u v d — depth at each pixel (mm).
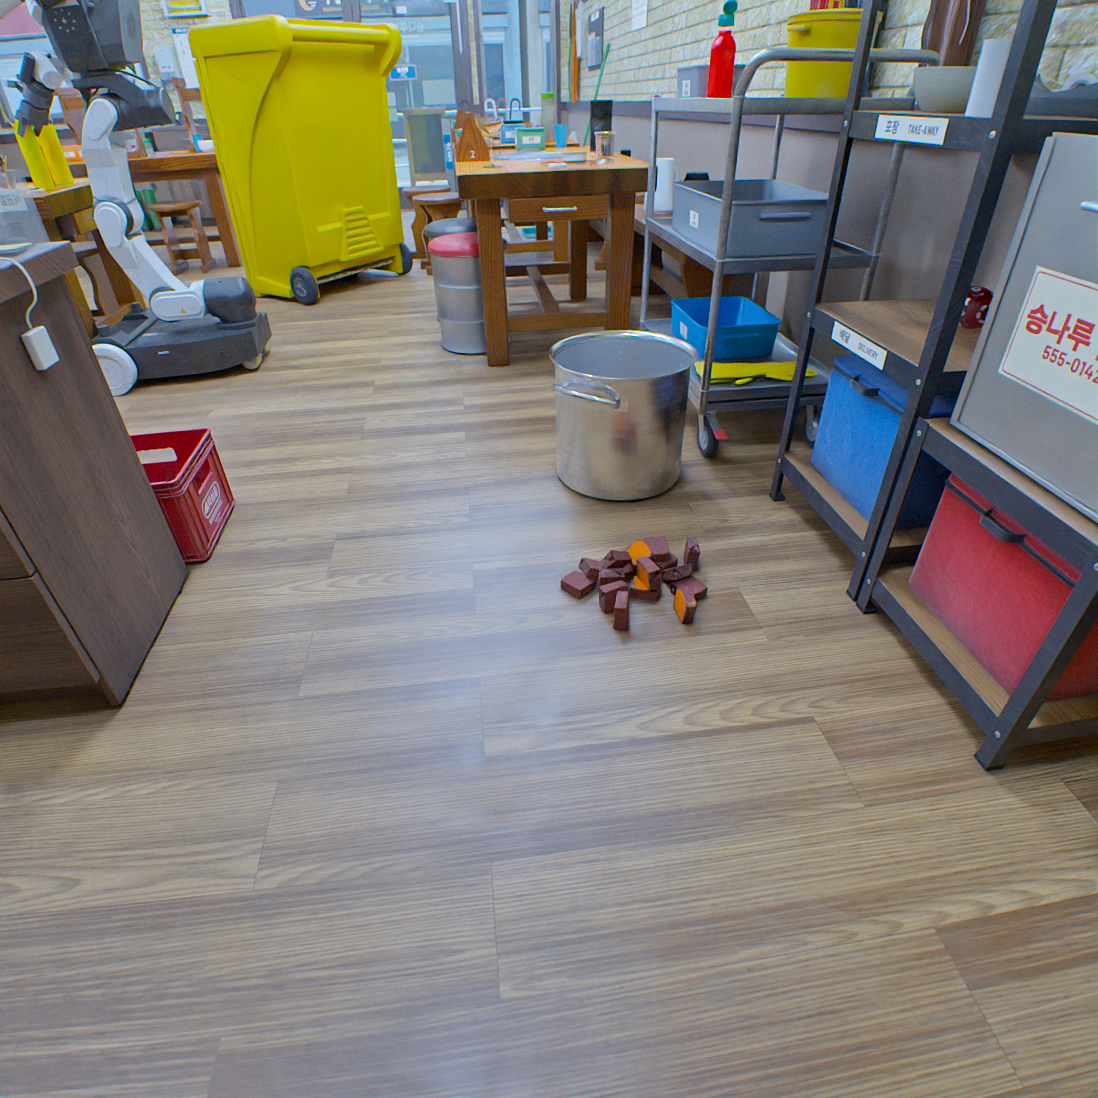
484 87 6071
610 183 2237
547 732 1129
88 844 967
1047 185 856
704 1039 748
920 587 1237
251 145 3172
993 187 921
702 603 1400
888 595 1265
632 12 3806
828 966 808
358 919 873
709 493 1777
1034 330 906
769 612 1370
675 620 1358
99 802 1027
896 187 1689
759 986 793
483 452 2012
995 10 1302
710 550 1559
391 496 1806
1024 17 812
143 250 2456
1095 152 780
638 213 3120
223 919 874
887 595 1269
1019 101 857
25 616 1021
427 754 1096
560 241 3888
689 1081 714
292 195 3214
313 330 3141
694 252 1758
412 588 1468
